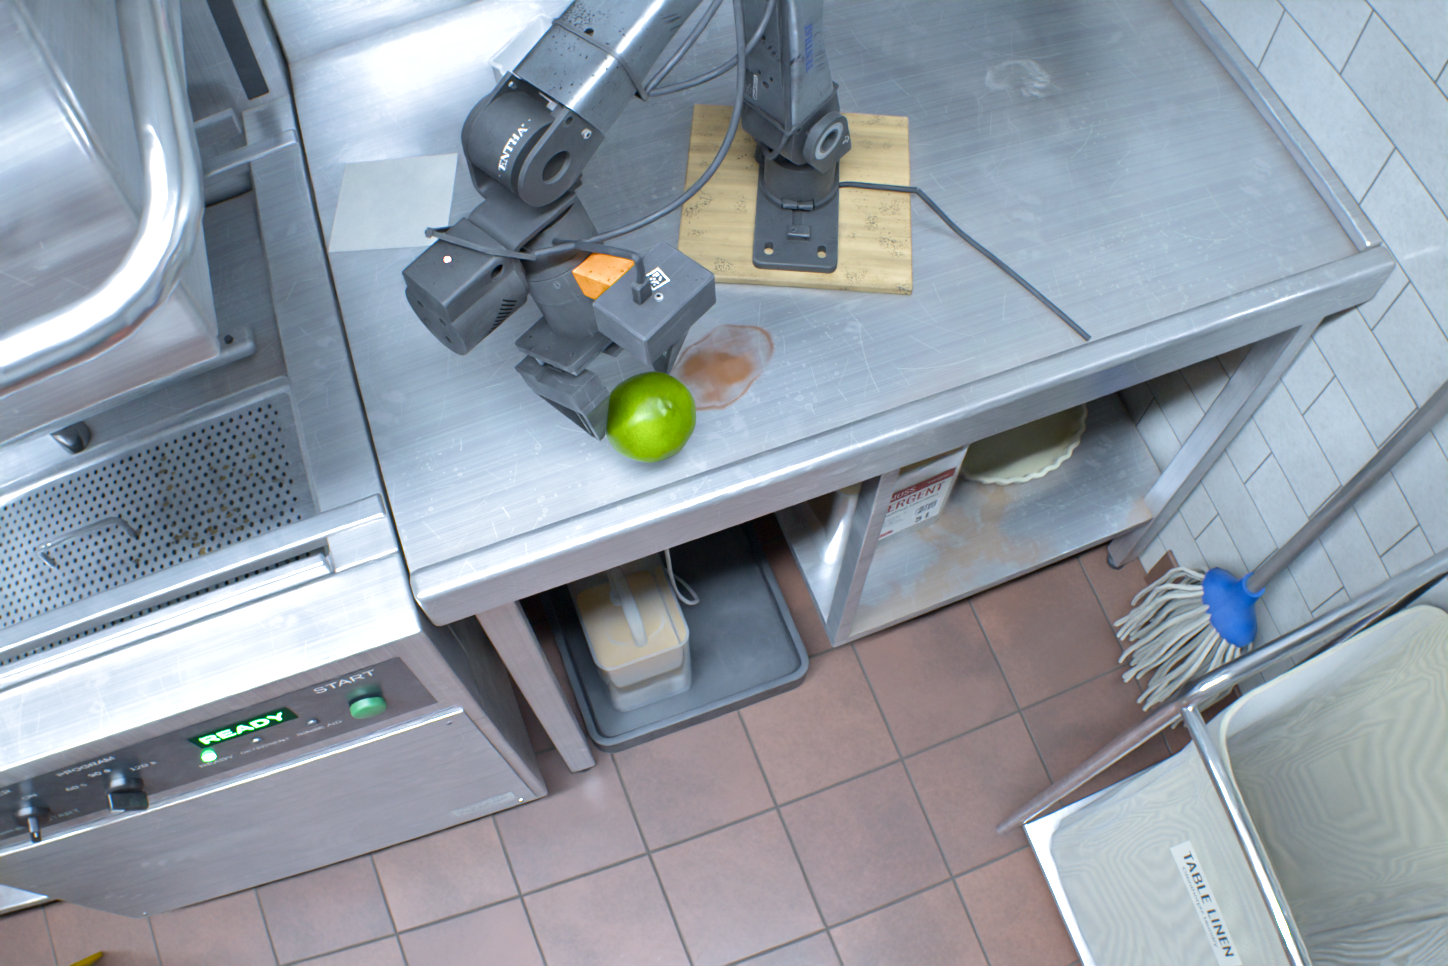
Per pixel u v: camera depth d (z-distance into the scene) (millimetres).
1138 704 1798
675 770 1765
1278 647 998
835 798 1746
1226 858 1066
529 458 1002
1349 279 1060
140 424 1148
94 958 1573
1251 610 1435
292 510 1115
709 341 1048
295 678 934
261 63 1139
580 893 1687
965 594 1648
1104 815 1405
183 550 1097
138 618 922
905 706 1804
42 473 1121
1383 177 1046
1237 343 1087
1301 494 1387
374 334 1055
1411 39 925
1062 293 1071
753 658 1802
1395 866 1257
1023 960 1636
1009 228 1101
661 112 1162
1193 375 1558
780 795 1749
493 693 1366
